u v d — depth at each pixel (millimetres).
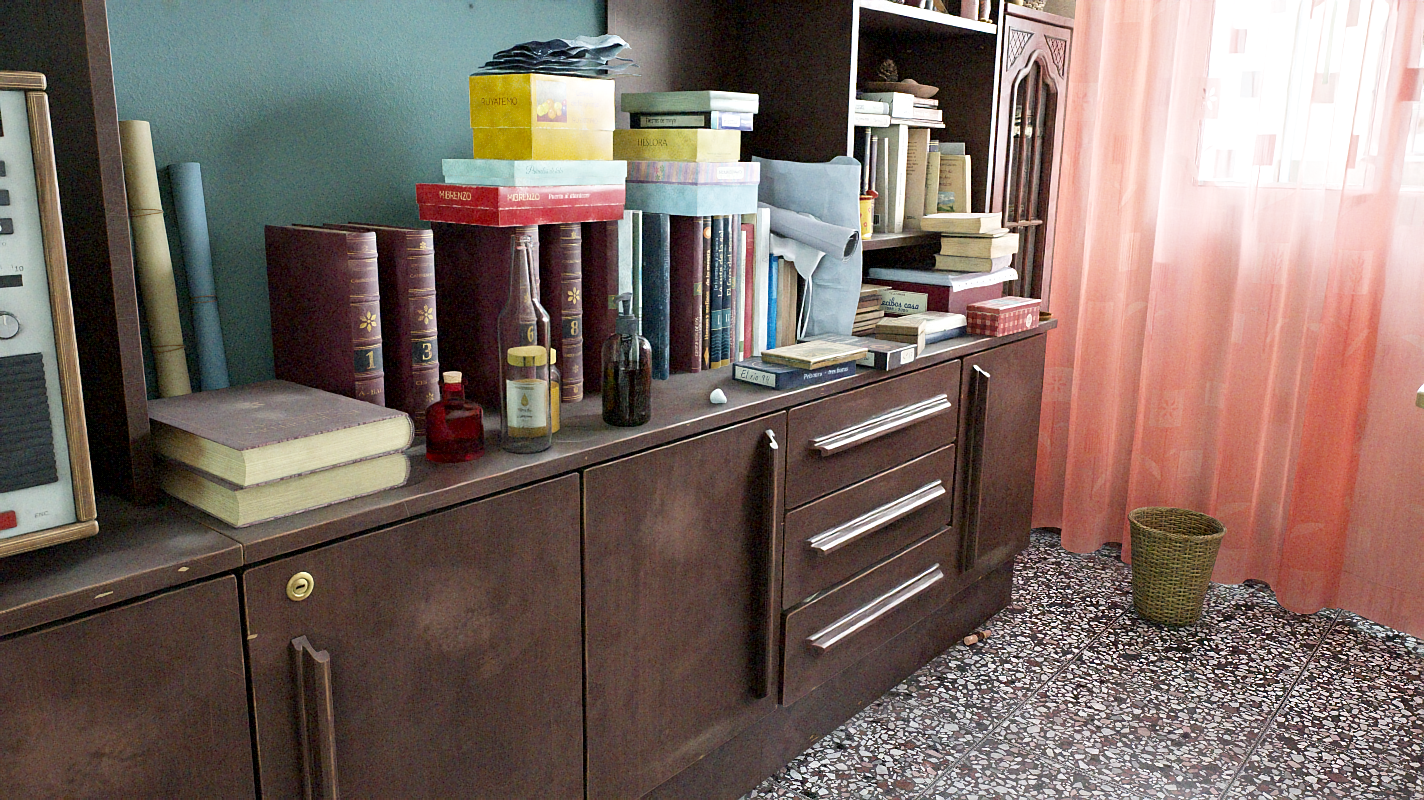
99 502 1130
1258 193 2512
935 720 2095
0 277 869
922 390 2045
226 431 1098
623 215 1606
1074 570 2860
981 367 2229
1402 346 2379
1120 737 2043
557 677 1393
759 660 1750
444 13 1633
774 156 2149
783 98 2113
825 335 2019
